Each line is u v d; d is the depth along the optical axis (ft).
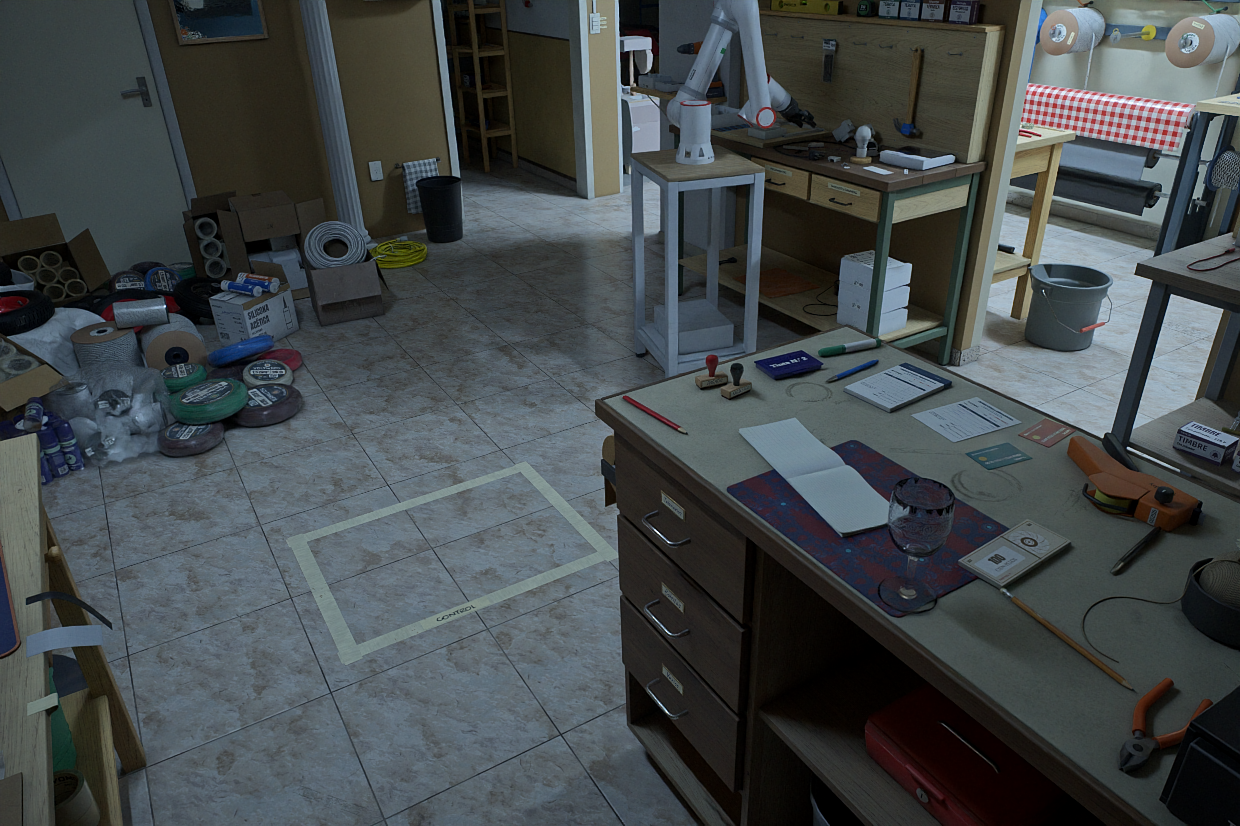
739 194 15.562
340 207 17.444
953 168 10.821
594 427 11.181
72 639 3.975
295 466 10.572
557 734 6.905
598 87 19.827
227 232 15.304
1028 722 3.081
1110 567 3.800
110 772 5.752
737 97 14.838
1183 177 14.392
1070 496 4.275
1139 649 3.370
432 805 6.374
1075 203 18.107
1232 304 7.354
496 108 24.121
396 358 13.216
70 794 5.454
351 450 10.864
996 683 3.243
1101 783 2.864
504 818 6.261
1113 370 12.132
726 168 10.746
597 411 5.326
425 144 18.339
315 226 15.750
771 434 4.850
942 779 4.126
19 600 4.190
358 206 17.593
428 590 8.481
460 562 8.846
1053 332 12.639
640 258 12.246
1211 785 2.546
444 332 14.032
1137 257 16.102
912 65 11.136
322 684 7.448
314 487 10.150
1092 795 2.859
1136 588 3.676
